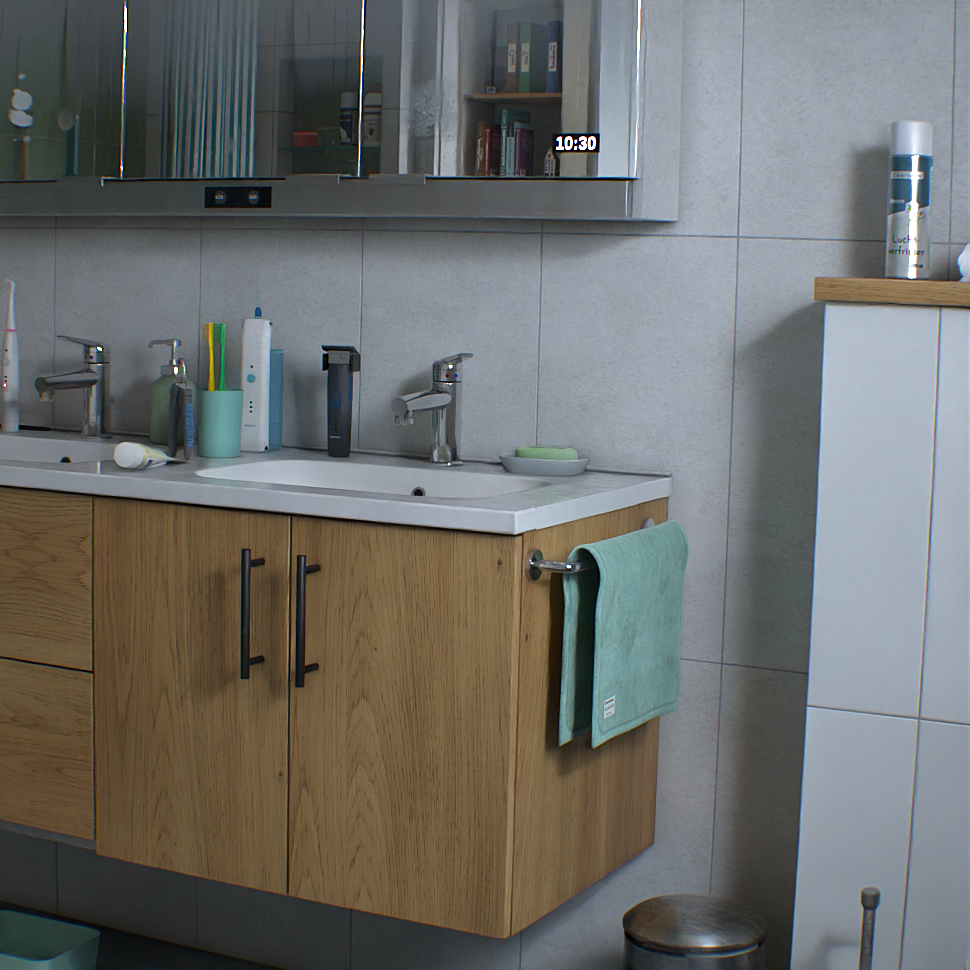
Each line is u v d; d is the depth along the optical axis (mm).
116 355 3214
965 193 2549
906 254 2468
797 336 2676
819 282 2436
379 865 2485
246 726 2562
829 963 2517
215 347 3121
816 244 2652
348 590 2471
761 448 2713
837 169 2628
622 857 2733
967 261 2450
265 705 2545
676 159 2724
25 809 2755
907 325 2403
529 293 2858
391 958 3065
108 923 3329
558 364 2846
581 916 2903
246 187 2894
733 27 2679
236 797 2579
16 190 3102
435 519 2391
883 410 2426
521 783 2418
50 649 2707
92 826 2700
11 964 2975
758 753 2752
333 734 2500
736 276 2710
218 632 2570
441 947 3021
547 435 2864
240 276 3088
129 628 2638
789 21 2640
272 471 2858
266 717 2546
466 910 2431
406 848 2464
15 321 3310
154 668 2624
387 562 2441
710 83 2702
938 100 2555
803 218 2657
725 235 2711
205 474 2717
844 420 2451
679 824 2817
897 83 2578
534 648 2422
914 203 2460
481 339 2900
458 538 2392
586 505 2521
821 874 2513
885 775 2463
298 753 2527
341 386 2919
